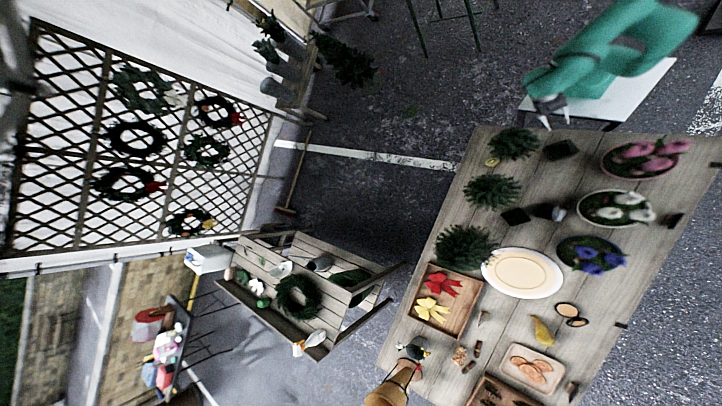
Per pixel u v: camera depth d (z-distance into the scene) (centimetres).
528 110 112.0
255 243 183.5
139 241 202.2
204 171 223.0
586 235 88.0
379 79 230.8
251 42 225.7
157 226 220.3
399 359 130.7
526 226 104.5
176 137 195.1
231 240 242.2
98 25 152.1
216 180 247.4
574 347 94.3
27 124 136.8
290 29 245.6
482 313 107.4
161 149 184.4
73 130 160.7
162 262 353.1
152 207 213.1
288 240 265.5
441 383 119.8
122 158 174.6
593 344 91.5
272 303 169.6
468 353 114.1
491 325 109.6
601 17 59.8
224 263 208.3
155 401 414.0
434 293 123.3
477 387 107.8
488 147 114.0
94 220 185.4
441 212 124.1
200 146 203.7
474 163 116.9
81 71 145.5
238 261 194.1
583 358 92.7
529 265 101.6
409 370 125.4
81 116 160.9
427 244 127.1
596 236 86.5
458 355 110.5
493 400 107.2
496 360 107.9
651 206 85.4
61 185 156.2
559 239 98.4
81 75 153.9
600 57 61.1
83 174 162.1
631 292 86.9
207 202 235.2
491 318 109.8
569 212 97.2
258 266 181.3
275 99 264.0
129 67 157.7
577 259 84.4
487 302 110.9
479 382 108.9
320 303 145.1
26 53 52.1
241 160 246.0
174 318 279.3
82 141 156.3
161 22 173.3
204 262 193.0
